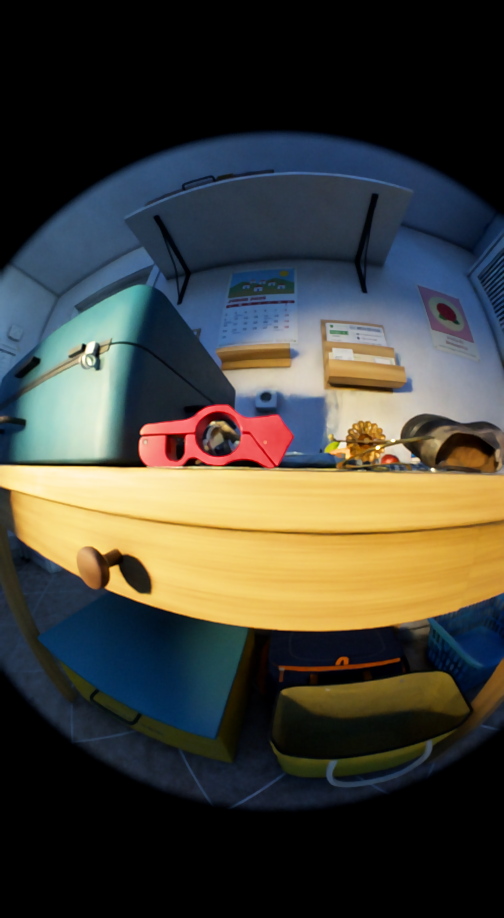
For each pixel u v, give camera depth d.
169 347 0.187
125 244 0.625
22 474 0.098
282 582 0.110
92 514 0.121
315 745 0.230
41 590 0.570
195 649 0.347
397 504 0.075
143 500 0.084
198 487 0.082
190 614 0.115
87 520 0.122
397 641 0.420
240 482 0.080
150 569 0.117
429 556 0.102
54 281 0.599
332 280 0.604
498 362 0.543
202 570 0.114
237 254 0.581
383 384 0.535
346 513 0.077
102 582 0.090
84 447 0.132
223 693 0.241
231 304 0.636
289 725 0.257
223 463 0.135
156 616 0.434
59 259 0.451
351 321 0.597
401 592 0.104
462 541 0.100
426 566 0.102
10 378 0.157
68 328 0.138
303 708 0.269
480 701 0.108
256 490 0.080
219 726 0.169
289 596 0.109
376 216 0.339
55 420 0.137
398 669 0.349
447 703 0.167
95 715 0.175
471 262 0.521
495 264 0.329
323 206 0.341
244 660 0.393
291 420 0.624
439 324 0.569
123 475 0.085
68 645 0.220
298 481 0.079
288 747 0.227
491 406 0.556
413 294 0.576
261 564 0.110
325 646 0.435
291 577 0.109
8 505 0.149
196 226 0.407
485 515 0.071
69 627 0.272
